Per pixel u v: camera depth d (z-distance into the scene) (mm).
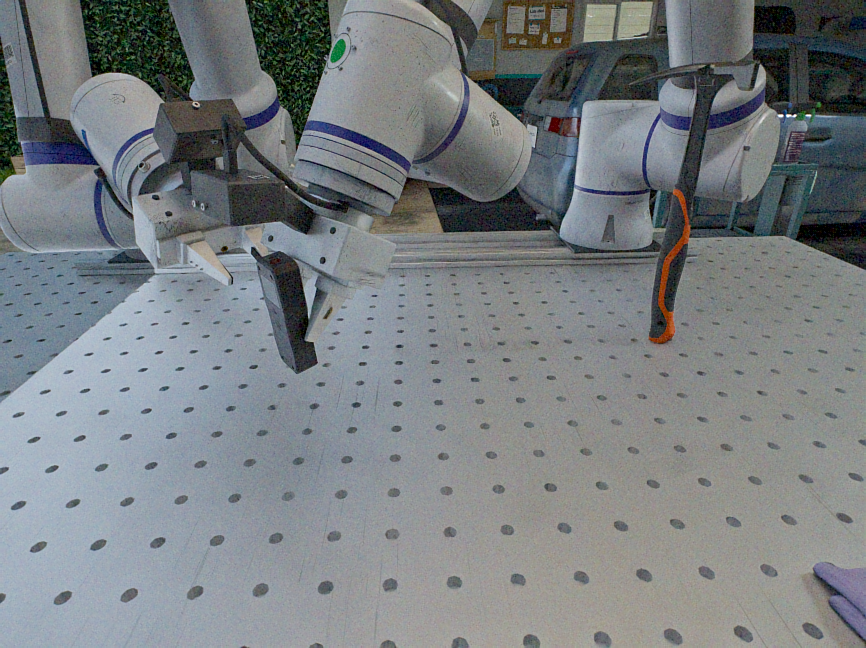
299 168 437
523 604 390
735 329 807
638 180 1002
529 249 1095
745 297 922
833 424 585
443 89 448
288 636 369
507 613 383
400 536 449
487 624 376
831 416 606
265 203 382
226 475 521
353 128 415
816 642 361
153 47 7147
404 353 748
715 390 651
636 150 964
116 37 6956
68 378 695
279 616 383
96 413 621
